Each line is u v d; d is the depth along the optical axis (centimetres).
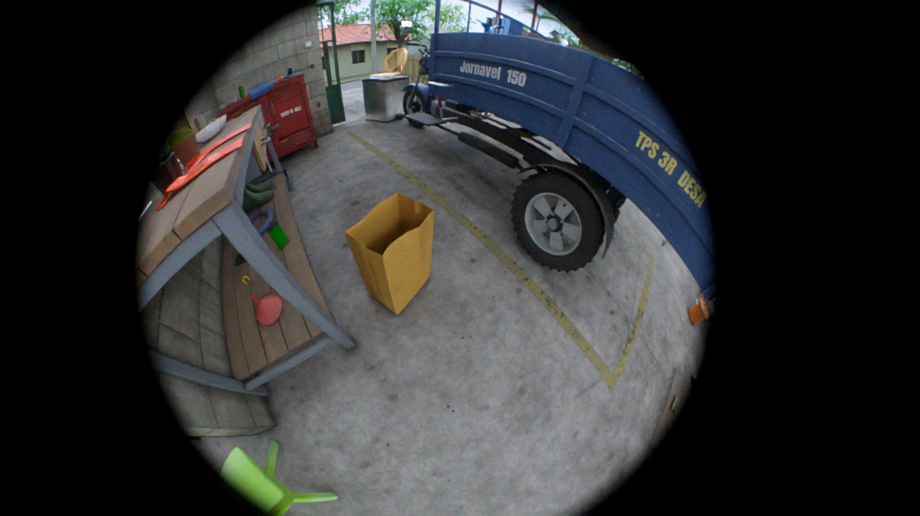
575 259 86.4
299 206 133.5
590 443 55.0
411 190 143.1
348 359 80.4
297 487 43.1
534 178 85.5
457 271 106.8
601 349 82.3
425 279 100.6
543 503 40.8
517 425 65.9
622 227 142.1
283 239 85.6
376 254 58.2
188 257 18.0
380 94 199.5
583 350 82.8
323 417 65.2
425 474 54.9
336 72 168.5
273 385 69.1
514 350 84.7
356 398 71.5
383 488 49.9
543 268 110.0
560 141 60.3
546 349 84.4
